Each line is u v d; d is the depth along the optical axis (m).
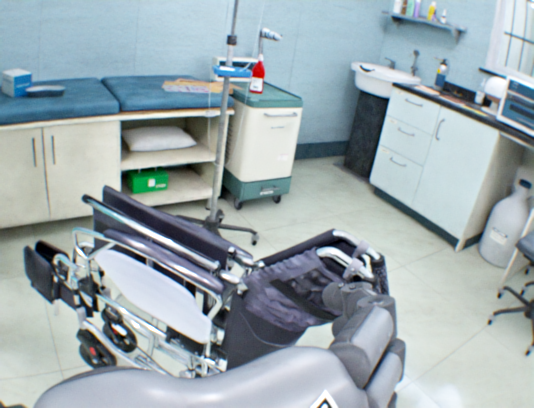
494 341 1.656
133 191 2.226
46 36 1.964
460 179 2.282
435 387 1.399
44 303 1.511
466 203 2.265
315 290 0.758
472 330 1.726
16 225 1.787
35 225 1.995
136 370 0.097
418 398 1.347
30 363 1.219
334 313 0.788
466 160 2.227
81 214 1.971
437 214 2.463
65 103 1.674
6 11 1.739
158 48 2.377
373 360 0.128
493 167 2.157
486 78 2.555
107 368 0.097
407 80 2.781
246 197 2.391
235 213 2.451
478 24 2.502
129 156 2.139
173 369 1.359
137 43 2.290
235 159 2.351
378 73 2.775
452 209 2.359
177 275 0.959
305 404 0.103
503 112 2.021
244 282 0.839
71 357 1.302
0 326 1.325
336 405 0.108
